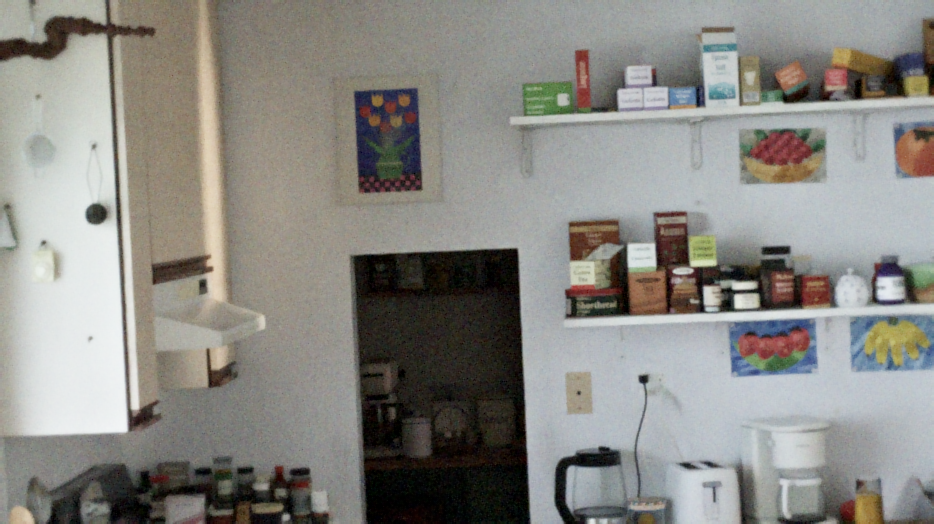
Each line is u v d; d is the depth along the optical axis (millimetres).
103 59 4368
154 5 4753
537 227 5610
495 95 5604
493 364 7875
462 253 7867
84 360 4391
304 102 5632
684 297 5302
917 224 5556
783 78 5291
